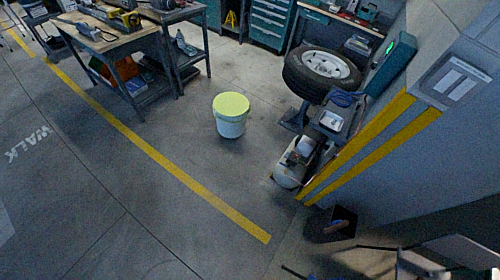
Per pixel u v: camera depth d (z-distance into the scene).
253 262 1.214
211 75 2.345
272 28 2.568
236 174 1.582
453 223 1.596
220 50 2.753
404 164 0.732
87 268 1.020
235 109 1.536
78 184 1.310
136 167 1.476
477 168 0.557
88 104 1.784
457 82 0.404
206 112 1.951
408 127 0.598
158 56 1.856
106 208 1.253
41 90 1.803
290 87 1.428
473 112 0.466
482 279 1.302
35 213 1.122
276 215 1.427
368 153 0.782
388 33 1.848
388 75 0.725
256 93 2.258
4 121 1.491
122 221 1.225
